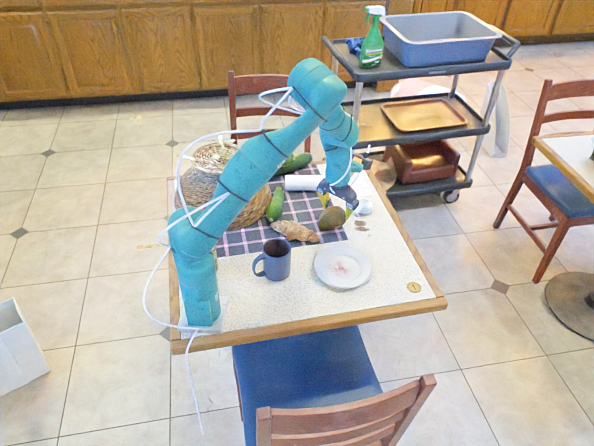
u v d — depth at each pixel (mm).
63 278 2368
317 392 1414
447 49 2232
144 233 2629
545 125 3651
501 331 2193
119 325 2165
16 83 3423
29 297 2273
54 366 2002
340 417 1001
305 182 1680
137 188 2932
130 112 3643
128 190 2915
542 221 2792
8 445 1756
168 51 3478
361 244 1513
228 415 1859
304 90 952
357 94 2233
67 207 2779
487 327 2208
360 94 2234
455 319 2238
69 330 2138
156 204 2820
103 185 2946
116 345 2085
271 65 3699
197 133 3438
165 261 2473
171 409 1872
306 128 973
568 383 2003
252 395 1404
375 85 4107
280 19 3483
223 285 1370
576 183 1821
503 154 3280
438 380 1996
